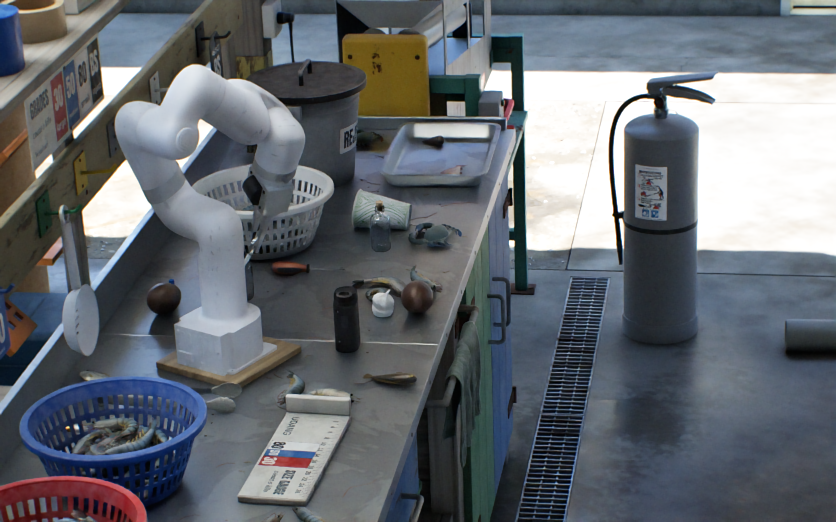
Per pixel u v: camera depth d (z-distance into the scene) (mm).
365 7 4820
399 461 3240
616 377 5439
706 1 8601
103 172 3575
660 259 5521
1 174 5322
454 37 5710
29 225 3343
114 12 3273
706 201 6614
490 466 4531
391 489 3173
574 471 4973
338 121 4321
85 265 3696
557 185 6806
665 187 5435
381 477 3186
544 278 6080
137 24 8860
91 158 3648
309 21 8793
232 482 3190
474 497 4272
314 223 4044
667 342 5618
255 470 3197
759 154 7007
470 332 3824
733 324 5722
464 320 4062
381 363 3570
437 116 4722
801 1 8653
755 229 6373
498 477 4689
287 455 3239
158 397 3425
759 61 7995
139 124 3375
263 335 3700
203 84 3349
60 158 3510
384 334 3683
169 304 3773
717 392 5332
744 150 7050
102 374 3558
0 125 5283
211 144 4480
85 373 3557
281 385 3505
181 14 8982
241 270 3519
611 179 5574
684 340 5633
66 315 3428
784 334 5647
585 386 5402
